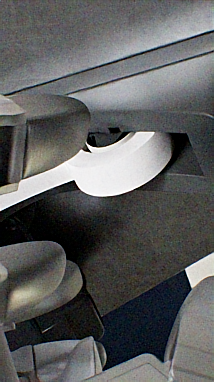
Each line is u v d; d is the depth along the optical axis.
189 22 0.326
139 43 0.340
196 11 0.322
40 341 0.433
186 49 0.322
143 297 1.880
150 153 0.319
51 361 0.307
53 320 0.408
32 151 0.200
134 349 2.067
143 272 0.463
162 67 0.319
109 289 0.484
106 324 2.008
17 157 0.199
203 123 0.289
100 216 0.434
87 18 0.337
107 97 0.323
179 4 0.321
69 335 0.415
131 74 0.326
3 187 0.201
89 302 0.417
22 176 0.204
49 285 0.240
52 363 0.307
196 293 0.186
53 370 0.306
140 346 2.048
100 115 0.321
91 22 0.338
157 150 0.322
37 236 0.440
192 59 0.312
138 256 0.452
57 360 0.307
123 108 0.312
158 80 0.313
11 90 0.379
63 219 0.443
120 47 0.344
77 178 0.333
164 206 0.415
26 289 0.230
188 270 1.779
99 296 0.492
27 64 0.364
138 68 0.329
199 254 0.438
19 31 0.351
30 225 0.410
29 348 0.312
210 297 0.183
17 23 0.348
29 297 0.234
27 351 0.311
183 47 0.326
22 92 0.374
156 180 0.337
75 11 0.336
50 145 0.204
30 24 0.346
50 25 0.344
